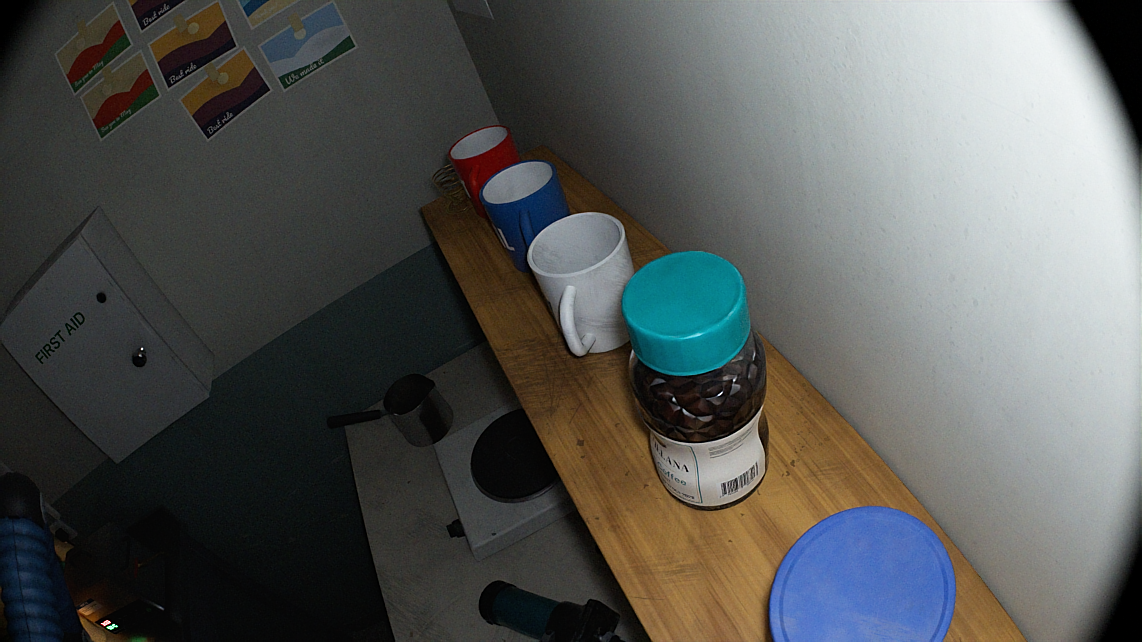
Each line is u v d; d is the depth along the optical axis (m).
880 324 0.293
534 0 0.517
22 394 0.879
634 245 0.588
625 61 0.425
